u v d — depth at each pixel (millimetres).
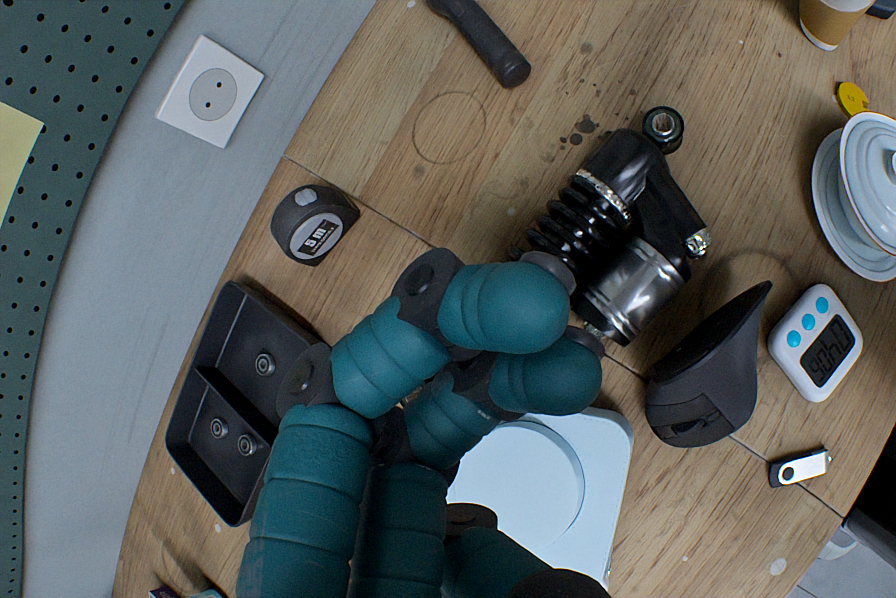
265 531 54
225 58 375
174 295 481
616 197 298
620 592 306
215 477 480
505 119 395
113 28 267
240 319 492
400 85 446
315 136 484
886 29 242
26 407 346
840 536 637
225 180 463
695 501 295
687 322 316
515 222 380
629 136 296
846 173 219
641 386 324
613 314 294
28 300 314
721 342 246
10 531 355
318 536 54
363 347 67
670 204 284
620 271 297
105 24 259
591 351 63
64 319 377
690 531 293
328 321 445
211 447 491
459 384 71
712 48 324
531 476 261
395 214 428
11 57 205
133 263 420
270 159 495
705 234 276
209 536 485
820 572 800
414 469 72
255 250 499
